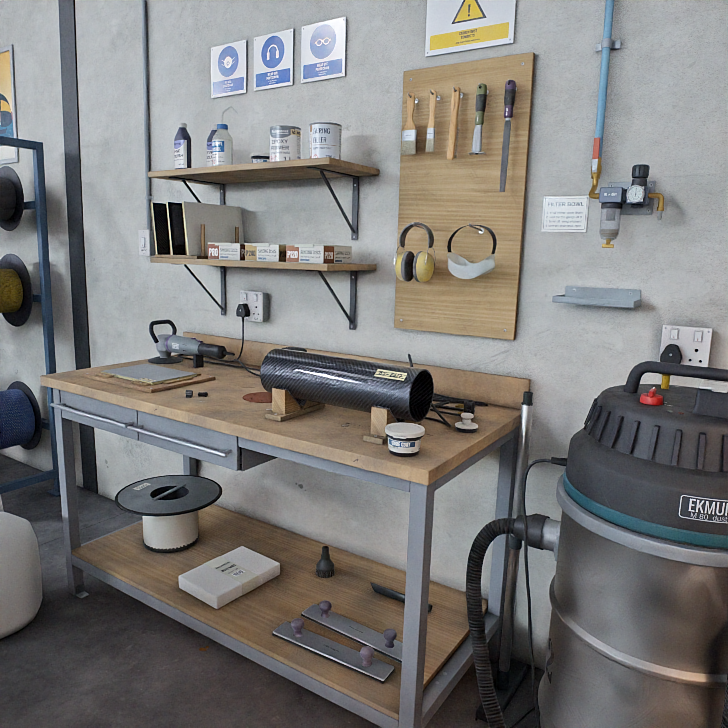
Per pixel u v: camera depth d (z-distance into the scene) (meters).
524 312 1.906
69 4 2.934
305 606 2.033
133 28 2.713
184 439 1.871
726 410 1.068
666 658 1.083
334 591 2.130
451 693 1.918
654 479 1.061
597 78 1.692
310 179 2.287
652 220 1.667
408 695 1.528
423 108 1.971
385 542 2.331
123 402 1.962
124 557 2.314
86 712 1.784
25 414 3.271
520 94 1.794
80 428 3.387
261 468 2.646
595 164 1.678
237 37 2.387
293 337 2.441
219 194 2.558
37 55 3.152
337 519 2.448
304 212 2.324
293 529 2.591
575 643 1.219
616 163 1.697
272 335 2.502
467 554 2.139
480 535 1.467
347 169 1.987
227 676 1.966
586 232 1.769
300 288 2.387
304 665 1.738
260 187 2.428
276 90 2.317
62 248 3.257
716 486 1.021
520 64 1.781
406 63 2.006
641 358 1.734
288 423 1.706
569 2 1.703
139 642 2.121
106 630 2.180
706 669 1.067
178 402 1.901
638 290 1.710
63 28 2.985
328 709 1.836
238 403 1.911
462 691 1.928
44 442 3.648
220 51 2.436
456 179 1.944
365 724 1.780
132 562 2.279
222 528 2.587
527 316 1.902
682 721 1.092
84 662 2.004
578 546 1.205
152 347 2.945
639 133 1.654
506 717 1.820
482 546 1.462
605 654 1.143
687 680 1.067
